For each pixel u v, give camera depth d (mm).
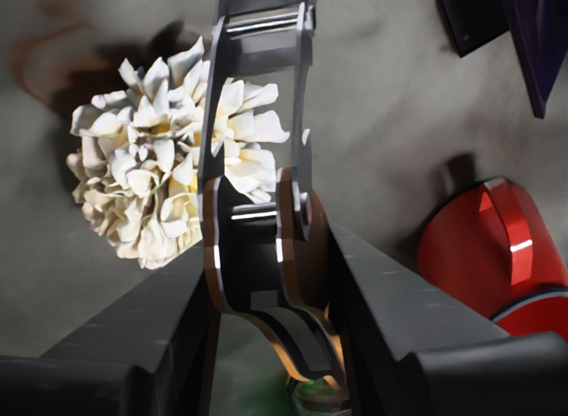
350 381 149
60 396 95
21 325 485
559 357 96
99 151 378
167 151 359
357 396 143
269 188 421
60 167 417
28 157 408
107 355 116
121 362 114
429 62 430
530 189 516
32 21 360
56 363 100
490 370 95
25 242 443
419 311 125
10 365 99
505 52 438
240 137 389
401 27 412
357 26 405
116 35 376
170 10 375
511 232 433
